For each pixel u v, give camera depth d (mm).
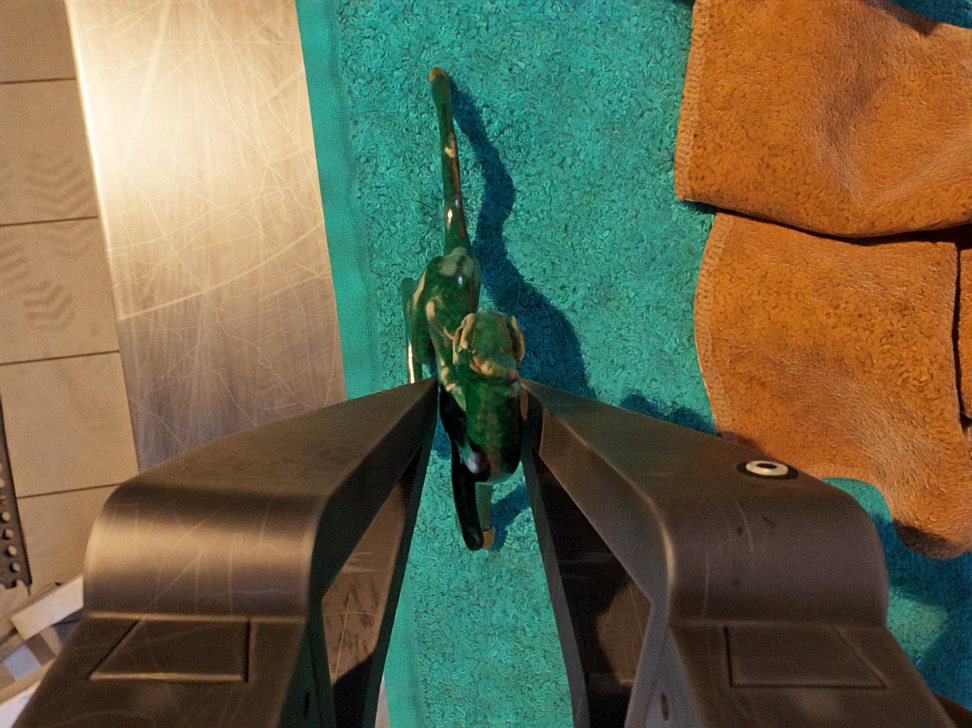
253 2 158
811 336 153
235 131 159
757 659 52
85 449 960
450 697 170
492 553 169
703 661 52
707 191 162
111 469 967
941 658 189
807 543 56
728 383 172
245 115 159
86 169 938
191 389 161
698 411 174
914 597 186
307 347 164
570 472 87
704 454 73
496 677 171
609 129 167
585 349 169
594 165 167
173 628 54
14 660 834
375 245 161
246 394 163
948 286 146
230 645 52
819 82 153
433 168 161
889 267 152
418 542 167
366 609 90
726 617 55
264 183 161
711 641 54
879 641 54
